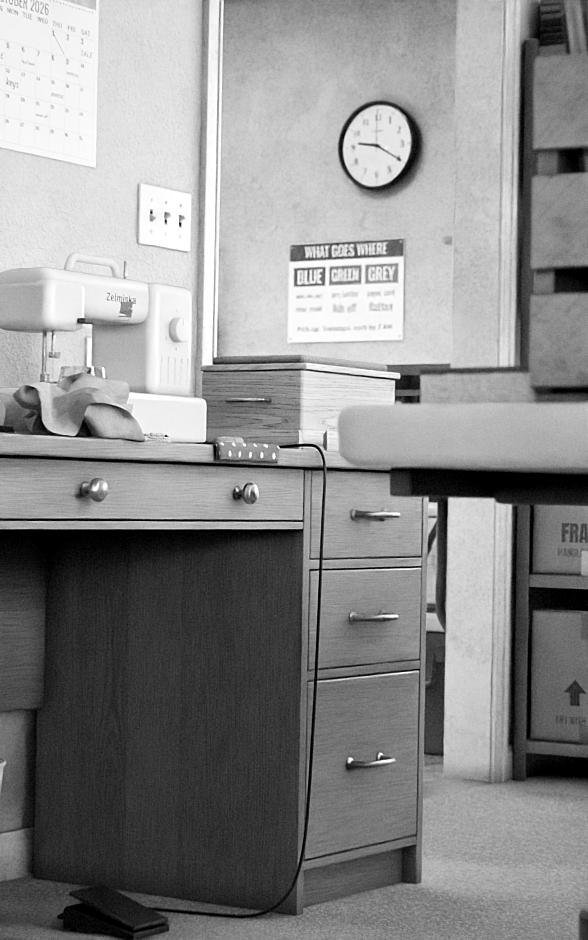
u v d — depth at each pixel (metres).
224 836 3.686
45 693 3.901
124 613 3.810
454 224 5.450
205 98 4.352
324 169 7.647
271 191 7.765
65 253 4.015
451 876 4.011
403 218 7.470
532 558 5.438
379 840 3.818
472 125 5.423
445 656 5.437
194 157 4.341
